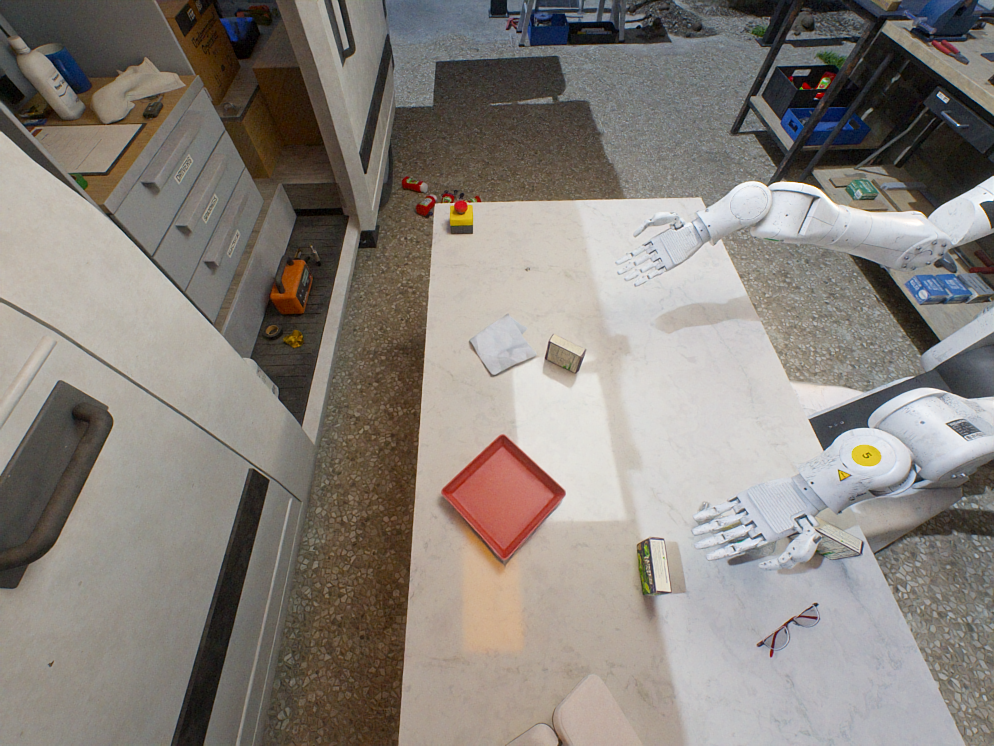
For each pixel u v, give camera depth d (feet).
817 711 2.114
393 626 4.339
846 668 2.207
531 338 3.394
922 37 5.322
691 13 13.098
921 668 2.205
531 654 2.253
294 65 5.108
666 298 3.613
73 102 3.516
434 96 10.399
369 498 5.061
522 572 2.469
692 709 2.122
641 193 8.225
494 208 4.293
